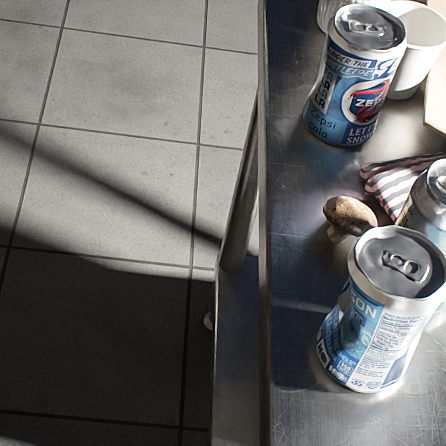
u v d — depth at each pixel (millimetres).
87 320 1402
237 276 1301
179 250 1525
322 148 823
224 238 1266
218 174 1660
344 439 626
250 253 1545
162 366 1368
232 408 1156
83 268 1468
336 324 647
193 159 1676
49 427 1273
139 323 1414
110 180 1608
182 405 1329
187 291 1470
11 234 1492
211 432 1130
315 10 968
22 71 1765
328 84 784
